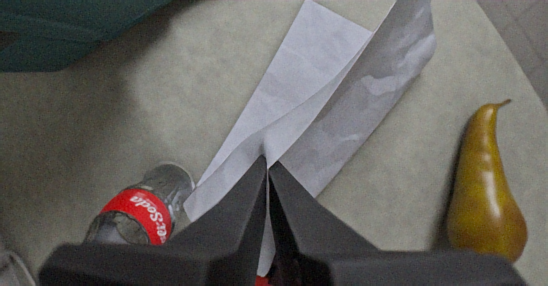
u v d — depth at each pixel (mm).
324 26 266
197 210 128
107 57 320
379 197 223
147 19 316
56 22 213
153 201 195
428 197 211
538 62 839
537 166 187
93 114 311
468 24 231
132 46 314
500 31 906
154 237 171
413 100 233
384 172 227
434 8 242
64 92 326
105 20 250
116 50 318
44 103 330
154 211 186
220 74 285
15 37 208
